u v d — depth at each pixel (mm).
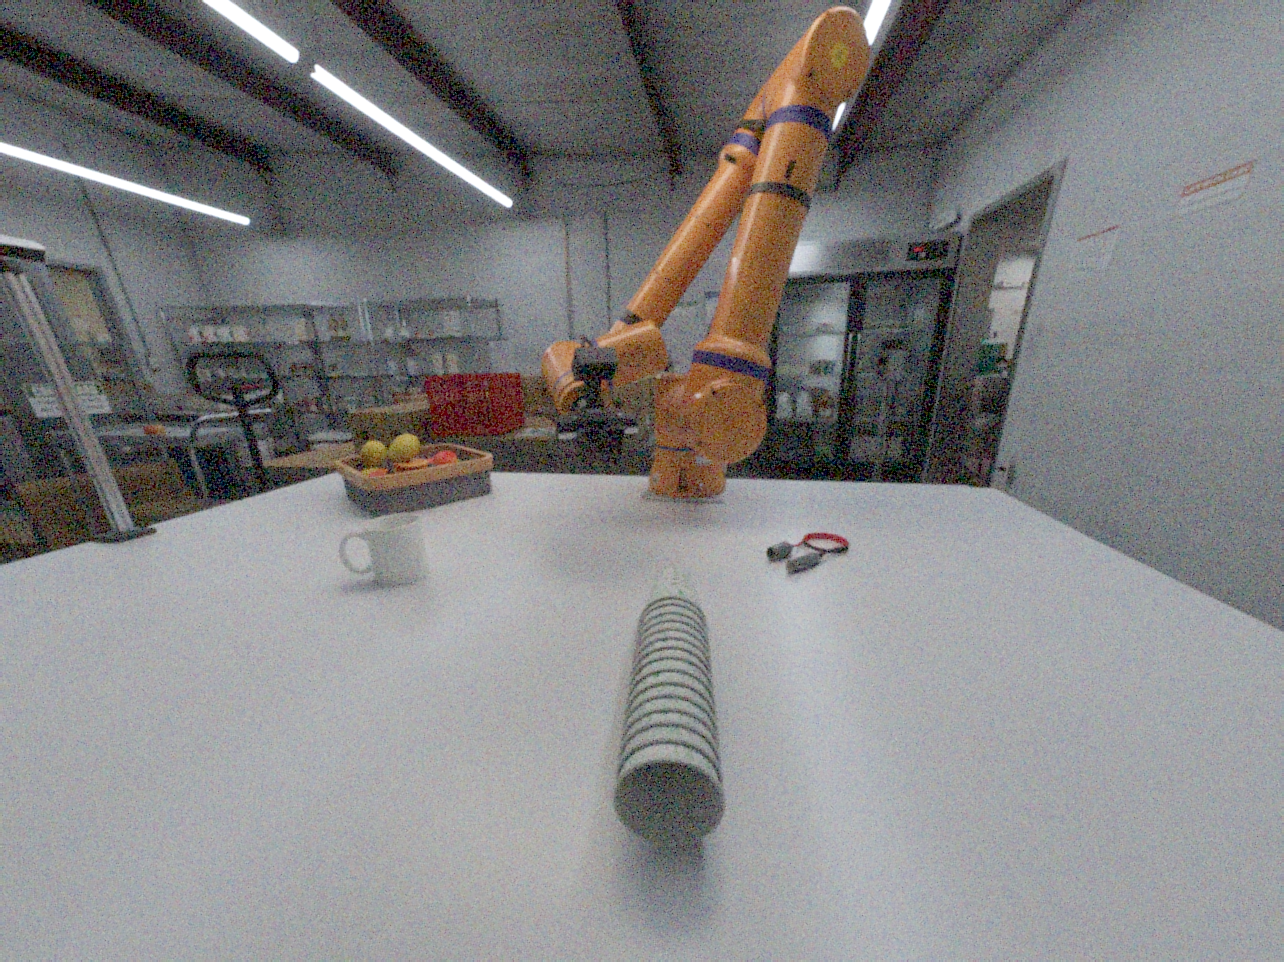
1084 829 353
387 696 500
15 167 4570
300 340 5300
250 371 6156
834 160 4323
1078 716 455
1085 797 377
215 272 5831
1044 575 728
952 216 3712
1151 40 2156
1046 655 542
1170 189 1988
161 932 309
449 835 354
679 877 321
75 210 4910
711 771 328
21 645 624
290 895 322
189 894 328
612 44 3012
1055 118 2706
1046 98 2801
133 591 754
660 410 1106
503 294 5248
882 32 2829
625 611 655
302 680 530
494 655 564
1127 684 498
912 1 2613
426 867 333
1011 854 335
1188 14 2001
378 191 5177
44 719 495
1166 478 1912
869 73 3206
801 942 287
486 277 5228
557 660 553
